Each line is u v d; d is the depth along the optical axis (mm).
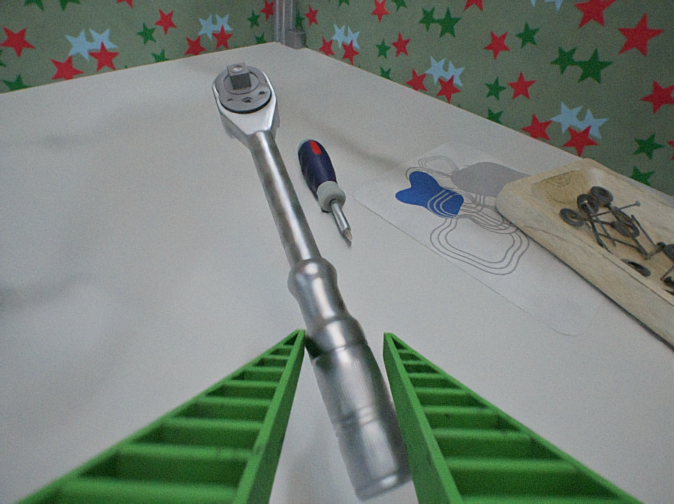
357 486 135
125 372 289
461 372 318
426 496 82
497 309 372
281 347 146
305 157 480
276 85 739
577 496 77
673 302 344
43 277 346
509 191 459
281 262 391
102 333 311
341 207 469
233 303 347
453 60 711
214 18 811
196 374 294
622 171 608
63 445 247
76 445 248
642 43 518
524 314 371
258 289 362
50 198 429
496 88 682
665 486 264
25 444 245
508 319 364
